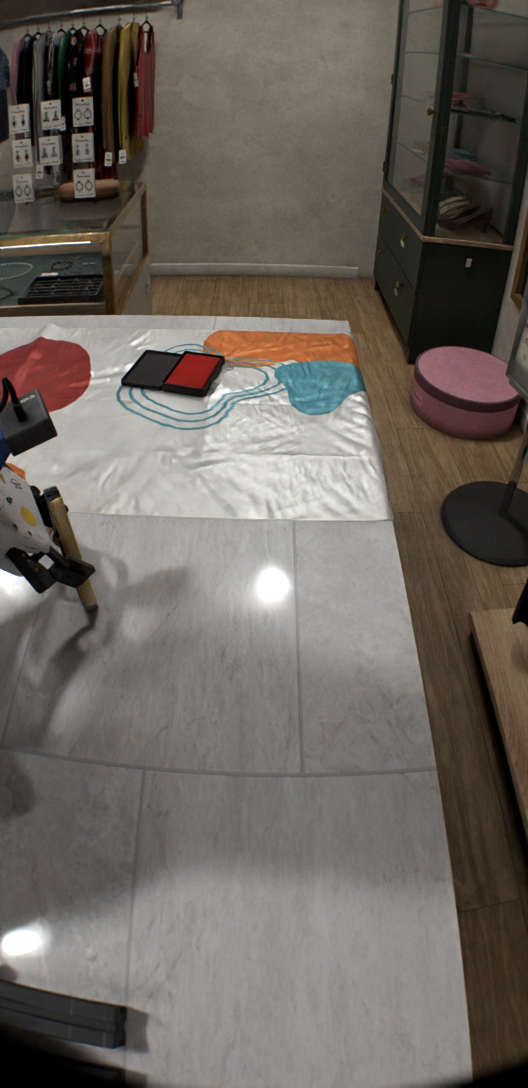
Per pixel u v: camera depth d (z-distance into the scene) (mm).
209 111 2986
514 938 858
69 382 962
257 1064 241
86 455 812
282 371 1020
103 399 926
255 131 3073
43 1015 235
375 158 3195
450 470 2162
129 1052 238
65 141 2746
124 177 3172
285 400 948
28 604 599
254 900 369
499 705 1258
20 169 3066
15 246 1265
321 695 541
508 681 1313
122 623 594
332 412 929
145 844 403
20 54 2304
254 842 414
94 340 1084
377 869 395
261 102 2974
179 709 518
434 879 385
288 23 2706
